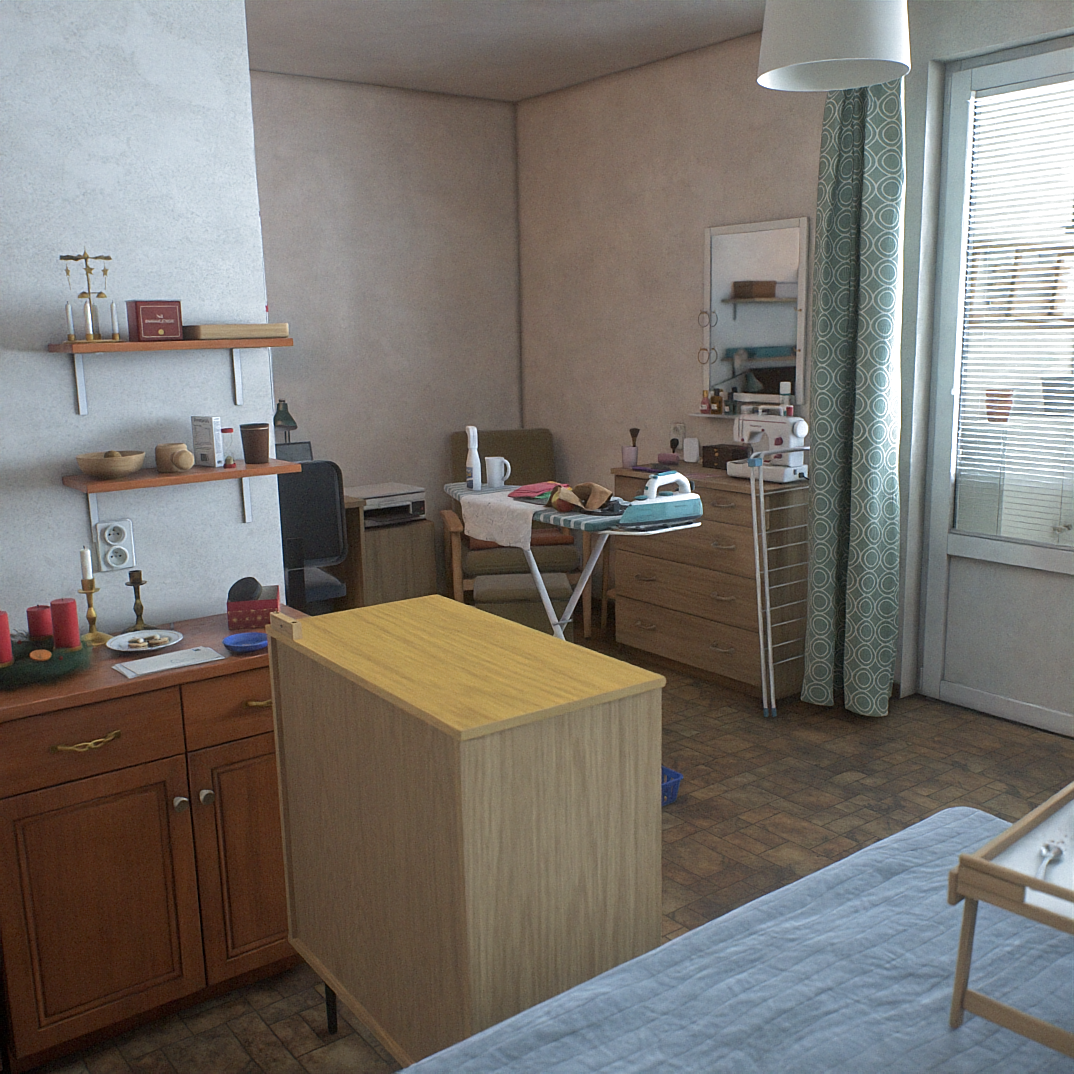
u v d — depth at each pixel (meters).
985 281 3.947
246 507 2.730
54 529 2.472
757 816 3.354
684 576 4.585
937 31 3.855
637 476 4.717
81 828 2.202
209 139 2.553
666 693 4.479
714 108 4.709
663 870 3.038
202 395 2.630
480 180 5.726
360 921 2.050
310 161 5.159
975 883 1.462
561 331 5.738
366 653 2.008
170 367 2.575
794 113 4.383
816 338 3.899
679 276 5.008
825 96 4.257
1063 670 3.923
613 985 1.621
